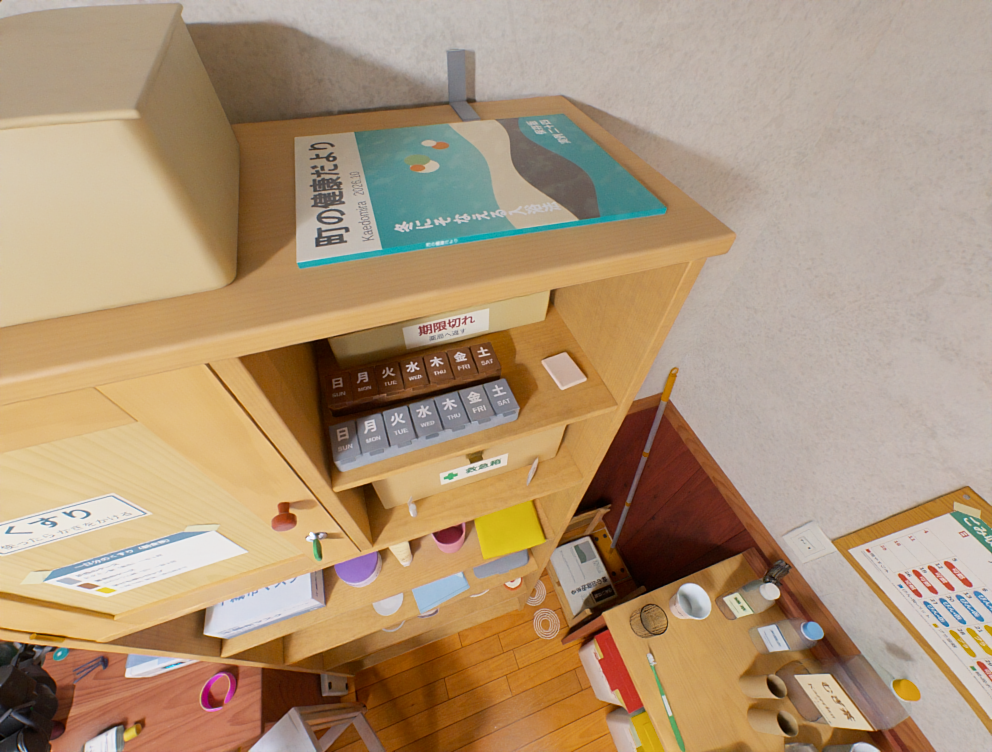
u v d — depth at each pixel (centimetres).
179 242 22.5
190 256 23.3
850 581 88.5
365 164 35.8
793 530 98.4
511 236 30.4
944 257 61.5
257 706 98.8
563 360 55.3
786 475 97.0
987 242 57.1
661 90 56.6
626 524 183.0
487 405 47.8
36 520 32.5
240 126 41.5
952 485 67.6
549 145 39.4
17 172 18.2
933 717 79.7
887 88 63.0
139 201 20.5
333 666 130.7
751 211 81.8
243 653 86.2
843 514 86.1
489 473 67.1
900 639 81.9
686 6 49.7
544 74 50.1
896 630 82.2
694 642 101.4
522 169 36.0
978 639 69.0
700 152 66.7
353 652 133.1
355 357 53.0
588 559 184.9
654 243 30.4
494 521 94.8
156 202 20.8
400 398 50.0
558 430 63.4
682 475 134.8
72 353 22.1
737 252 90.5
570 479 68.8
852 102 67.4
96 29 25.3
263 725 97.7
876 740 90.3
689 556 142.2
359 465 44.9
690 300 98.8
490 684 163.3
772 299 89.2
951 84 56.6
